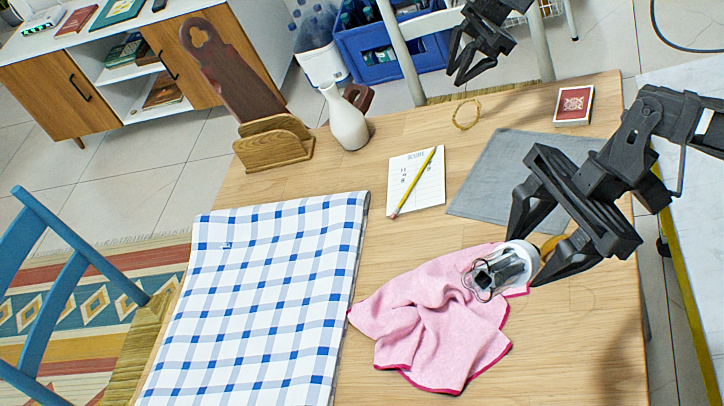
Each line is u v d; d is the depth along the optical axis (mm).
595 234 708
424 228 1223
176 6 2794
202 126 3245
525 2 1126
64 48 3020
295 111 3040
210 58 2089
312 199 1339
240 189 1496
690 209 1258
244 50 2842
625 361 929
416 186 1291
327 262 1228
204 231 1368
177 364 1203
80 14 3090
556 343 983
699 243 1206
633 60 2462
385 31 2756
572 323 995
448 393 994
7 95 4354
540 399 938
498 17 1155
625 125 686
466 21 1203
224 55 2109
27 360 1518
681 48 1218
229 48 2115
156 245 2768
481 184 1240
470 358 993
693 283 1161
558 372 954
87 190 3247
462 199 1233
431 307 1078
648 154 696
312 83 3028
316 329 1137
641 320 961
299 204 1340
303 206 1333
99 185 3237
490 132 1323
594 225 739
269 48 2952
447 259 1148
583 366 946
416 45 2894
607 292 1007
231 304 1257
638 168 690
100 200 3148
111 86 3239
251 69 2149
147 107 3244
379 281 1180
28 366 1514
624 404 892
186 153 3142
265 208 1366
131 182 3152
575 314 1002
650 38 2505
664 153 1364
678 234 1233
